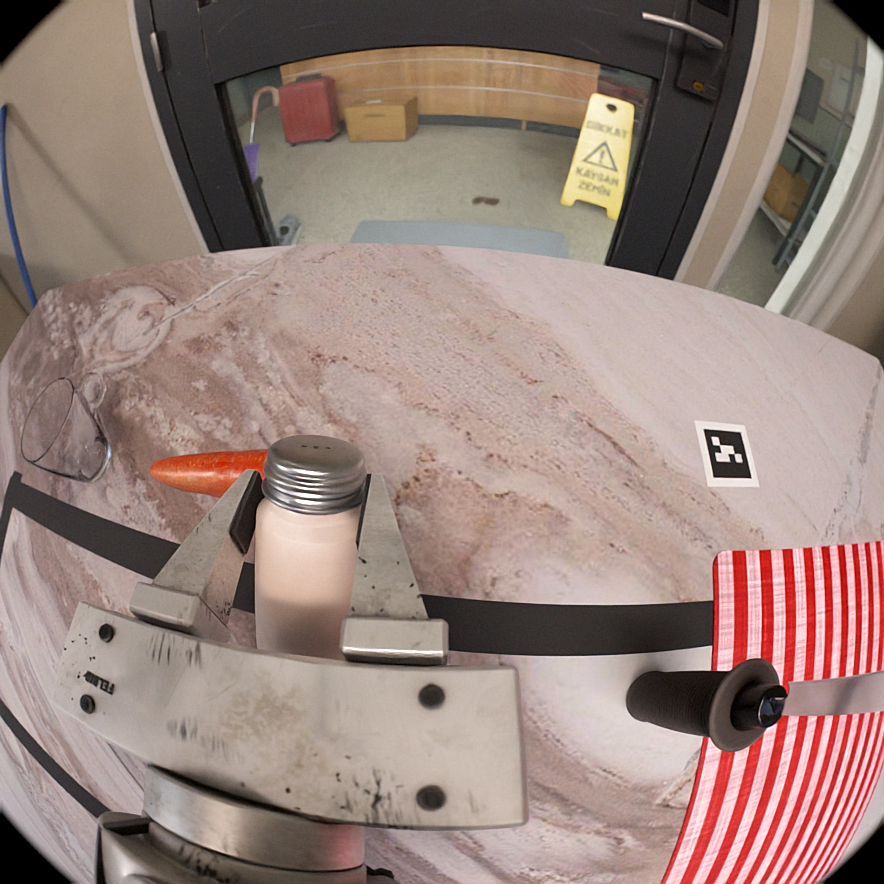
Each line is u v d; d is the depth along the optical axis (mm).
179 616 97
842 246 514
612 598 240
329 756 68
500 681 85
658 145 471
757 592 230
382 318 355
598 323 354
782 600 224
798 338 364
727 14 189
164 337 357
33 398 329
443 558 256
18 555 231
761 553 245
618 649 223
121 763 157
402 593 115
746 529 257
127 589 234
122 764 157
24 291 762
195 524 263
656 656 219
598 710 204
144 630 84
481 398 314
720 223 563
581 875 136
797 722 168
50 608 213
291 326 354
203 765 59
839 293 597
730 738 105
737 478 278
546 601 242
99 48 208
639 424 303
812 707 73
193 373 331
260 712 74
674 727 148
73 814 96
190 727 66
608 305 367
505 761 69
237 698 76
